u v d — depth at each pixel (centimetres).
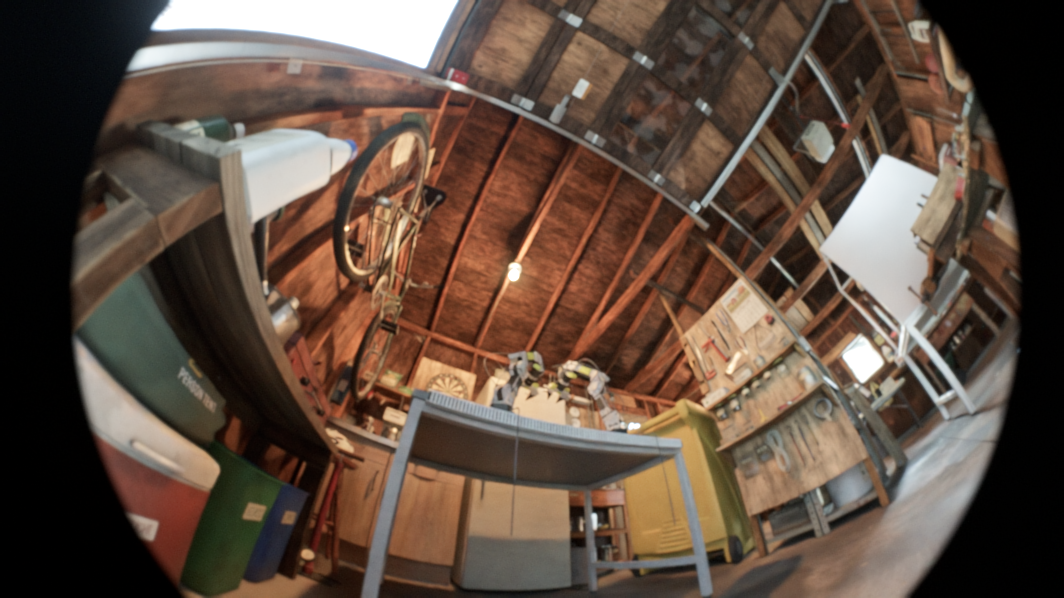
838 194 224.1
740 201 293.2
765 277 361.9
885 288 90.5
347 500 99.2
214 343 32.9
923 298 53.7
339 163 36.3
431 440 98.0
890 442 69.0
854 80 105.4
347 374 160.5
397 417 170.4
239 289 22.4
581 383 349.4
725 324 180.1
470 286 297.0
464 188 258.0
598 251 304.2
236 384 45.7
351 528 87.9
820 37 94.1
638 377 370.5
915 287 66.5
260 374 37.8
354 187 58.1
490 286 300.6
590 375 147.5
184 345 24.6
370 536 90.4
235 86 23.4
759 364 132.4
